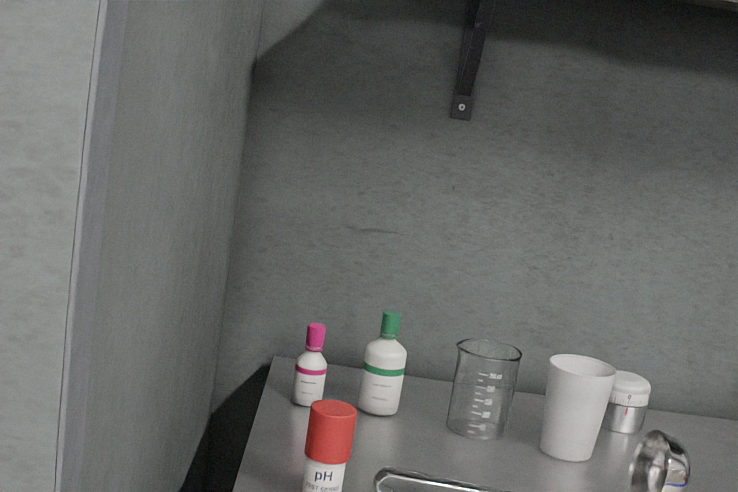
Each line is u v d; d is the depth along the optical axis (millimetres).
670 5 1347
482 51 1290
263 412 1230
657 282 1417
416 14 1351
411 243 1408
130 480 879
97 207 617
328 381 1360
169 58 787
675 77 1365
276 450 1135
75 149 580
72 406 622
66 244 590
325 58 1362
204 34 927
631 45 1357
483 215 1400
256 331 1431
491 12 1231
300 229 1404
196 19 875
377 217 1401
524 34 1355
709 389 1446
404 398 1343
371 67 1364
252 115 1376
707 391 1447
